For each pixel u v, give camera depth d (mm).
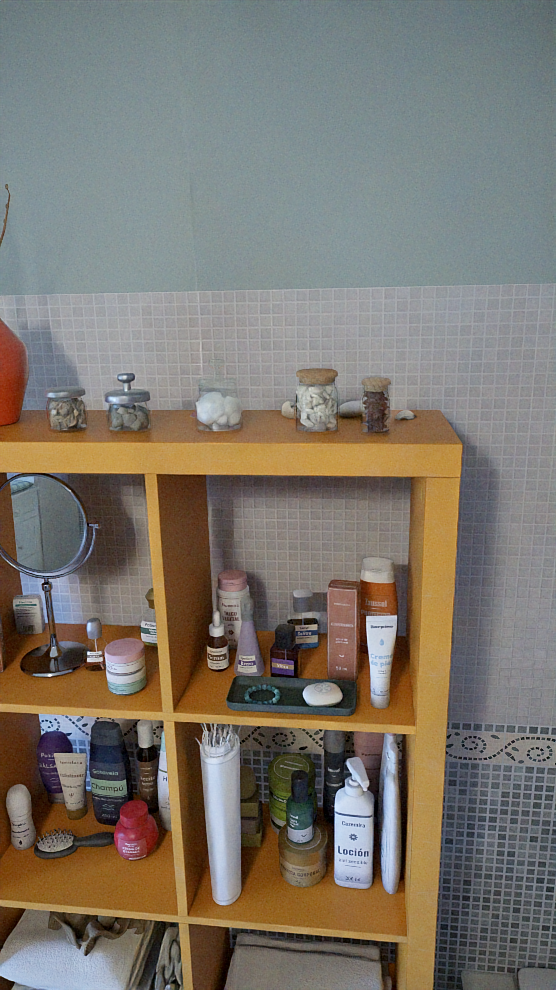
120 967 1187
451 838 1416
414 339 1153
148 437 919
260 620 1331
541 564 1234
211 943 1279
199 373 1213
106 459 900
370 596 1124
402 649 1171
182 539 1034
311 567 1288
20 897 1145
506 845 1404
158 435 932
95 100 1118
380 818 1206
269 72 1077
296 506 1259
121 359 1223
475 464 1199
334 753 1248
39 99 1128
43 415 1125
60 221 1177
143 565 1329
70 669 1112
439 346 1152
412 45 1044
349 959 1351
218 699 1033
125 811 1204
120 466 900
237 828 1095
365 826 1110
